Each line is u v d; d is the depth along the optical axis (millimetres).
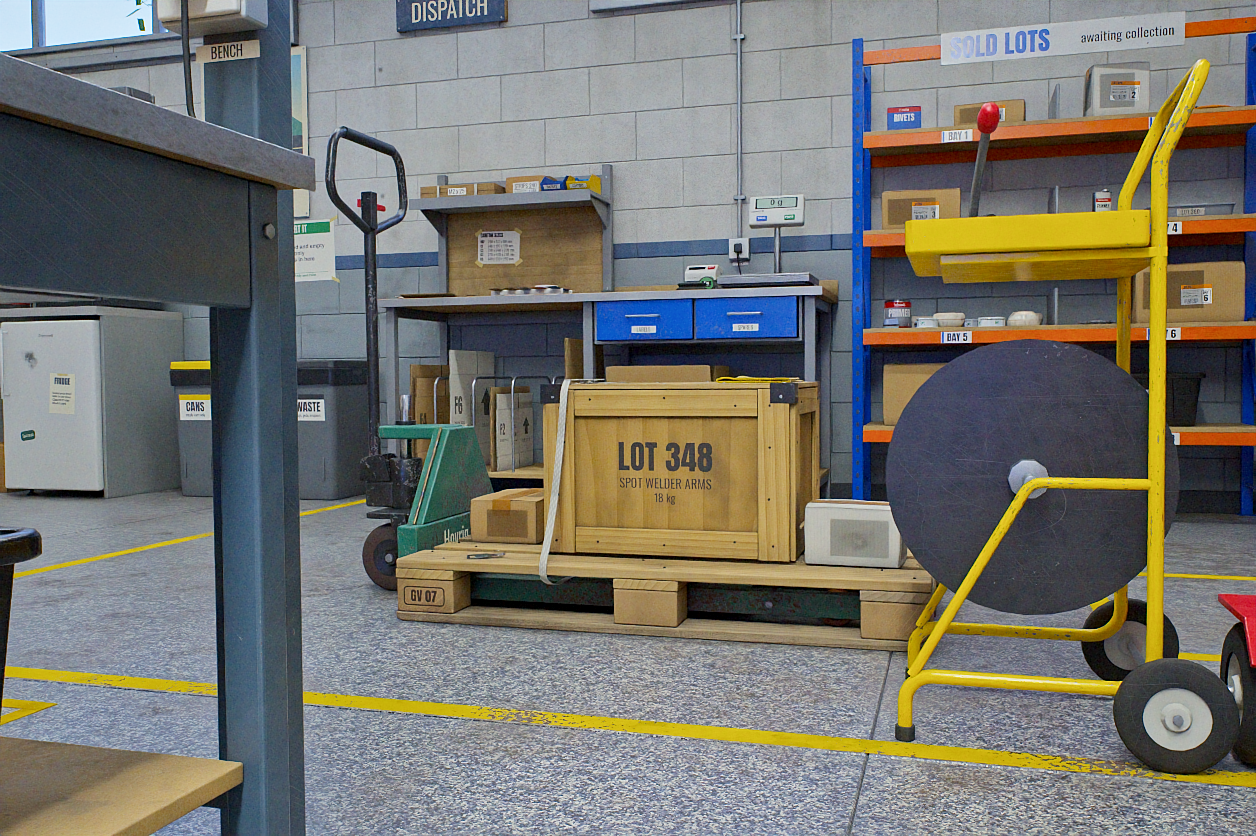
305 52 5422
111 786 901
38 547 829
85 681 2044
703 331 4299
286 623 1067
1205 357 4346
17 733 1747
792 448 2439
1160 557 1568
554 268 5061
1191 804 1424
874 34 4659
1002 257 1612
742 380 2586
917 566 2384
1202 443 3945
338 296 5441
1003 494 1710
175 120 807
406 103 5294
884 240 4235
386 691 1965
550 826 1370
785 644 2283
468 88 5200
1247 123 3872
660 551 2524
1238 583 2906
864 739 1686
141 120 773
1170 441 1639
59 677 2073
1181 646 2244
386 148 3023
